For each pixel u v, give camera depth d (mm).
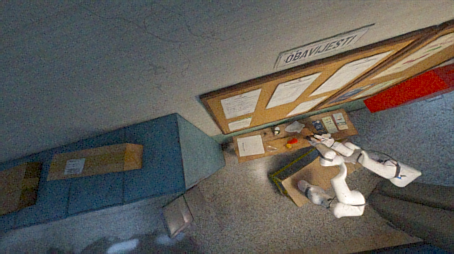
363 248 1635
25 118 420
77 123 522
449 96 1970
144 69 346
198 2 234
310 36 373
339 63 532
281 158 2101
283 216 1869
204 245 1924
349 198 798
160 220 2126
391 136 1941
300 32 351
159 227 2098
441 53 682
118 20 231
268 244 1803
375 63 611
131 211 2247
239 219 1948
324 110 1487
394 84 1059
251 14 275
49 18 207
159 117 646
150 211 2194
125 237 2138
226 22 279
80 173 511
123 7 216
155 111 579
